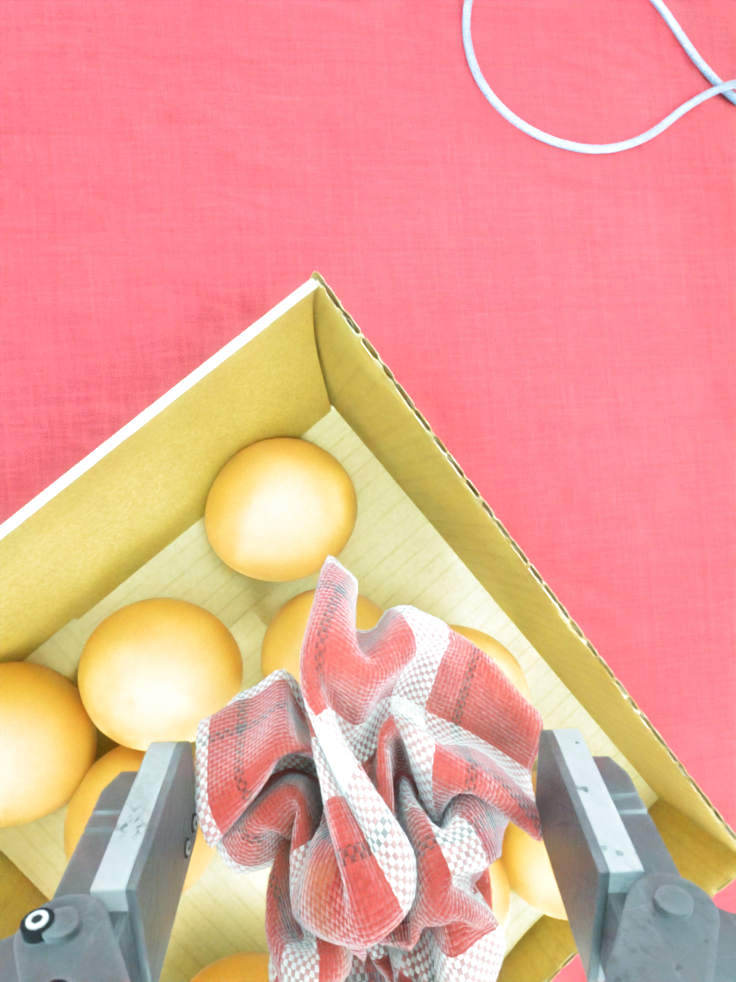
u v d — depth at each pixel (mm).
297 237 292
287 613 247
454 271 303
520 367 307
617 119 317
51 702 232
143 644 225
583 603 309
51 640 268
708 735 318
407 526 291
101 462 183
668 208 320
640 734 248
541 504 307
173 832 128
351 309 295
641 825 123
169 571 273
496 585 272
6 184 273
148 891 113
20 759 219
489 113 307
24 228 274
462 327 303
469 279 304
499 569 247
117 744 271
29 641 251
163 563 272
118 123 281
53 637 268
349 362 218
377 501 289
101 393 278
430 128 302
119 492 213
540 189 310
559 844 131
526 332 307
